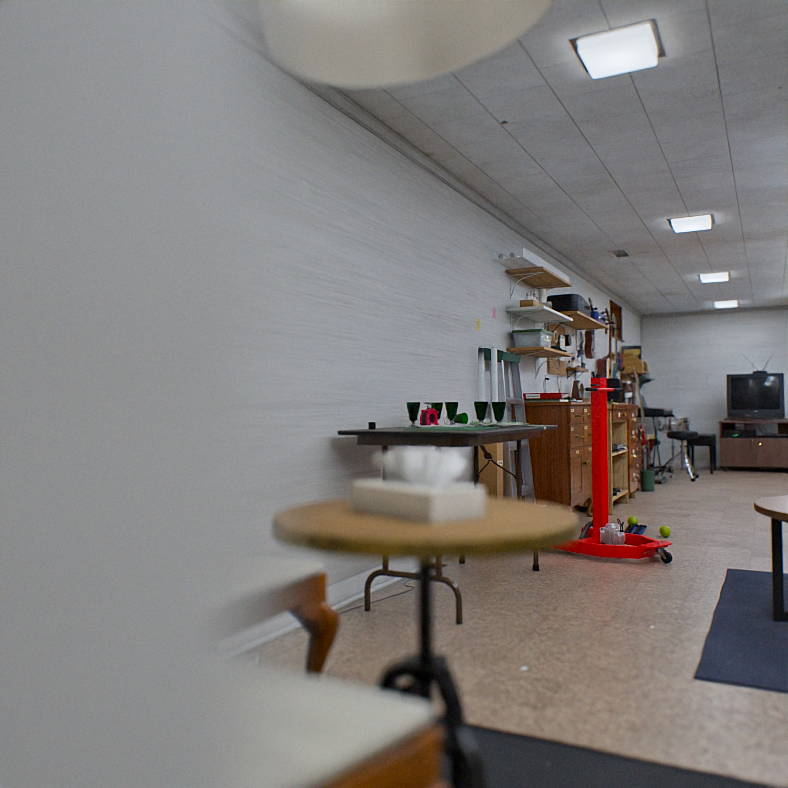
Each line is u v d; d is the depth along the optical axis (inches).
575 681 86.03
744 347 386.46
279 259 107.59
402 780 33.25
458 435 106.36
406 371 144.51
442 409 160.02
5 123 3.76
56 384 3.99
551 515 48.76
